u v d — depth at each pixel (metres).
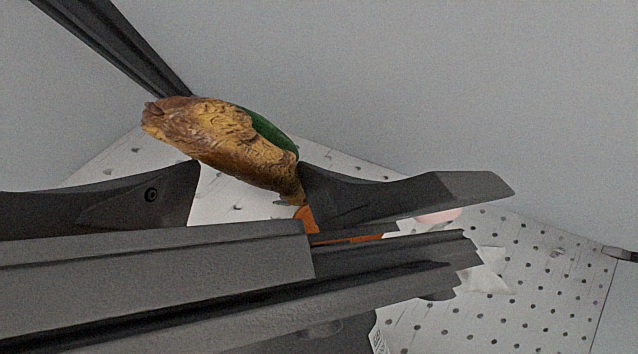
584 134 0.126
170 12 0.126
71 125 0.195
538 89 0.104
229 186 0.275
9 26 0.124
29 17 0.127
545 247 0.399
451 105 0.135
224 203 0.271
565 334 0.385
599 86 0.093
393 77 0.125
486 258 0.341
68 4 0.117
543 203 0.281
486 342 0.339
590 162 0.153
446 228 0.341
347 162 0.321
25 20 0.127
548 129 0.131
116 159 0.248
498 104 0.122
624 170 0.151
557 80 0.096
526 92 0.107
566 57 0.084
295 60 0.136
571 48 0.081
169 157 0.262
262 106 0.232
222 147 0.094
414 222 0.336
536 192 0.248
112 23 0.142
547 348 0.368
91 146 0.228
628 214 0.232
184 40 0.150
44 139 0.185
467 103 0.129
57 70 0.157
